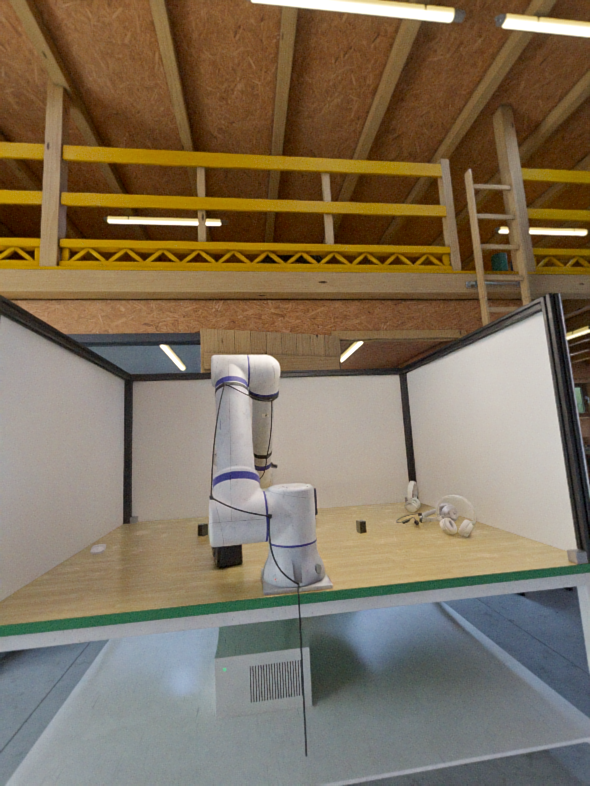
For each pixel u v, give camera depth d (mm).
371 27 2699
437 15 2483
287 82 2958
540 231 5248
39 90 3042
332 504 2374
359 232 5358
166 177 4086
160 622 993
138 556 1486
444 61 2970
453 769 1301
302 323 3022
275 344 2796
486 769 1294
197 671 1572
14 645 943
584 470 1206
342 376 2501
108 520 1946
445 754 1102
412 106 3360
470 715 1250
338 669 1538
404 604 1083
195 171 3861
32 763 1144
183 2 2491
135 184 4169
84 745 1204
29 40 2672
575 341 5077
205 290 2796
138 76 2968
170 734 1232
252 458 1242
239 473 1150
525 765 1302
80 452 1647
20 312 1185
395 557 1314
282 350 2808
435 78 3108
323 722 1251
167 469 2274
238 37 2721
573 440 1216
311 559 1103
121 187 4101
